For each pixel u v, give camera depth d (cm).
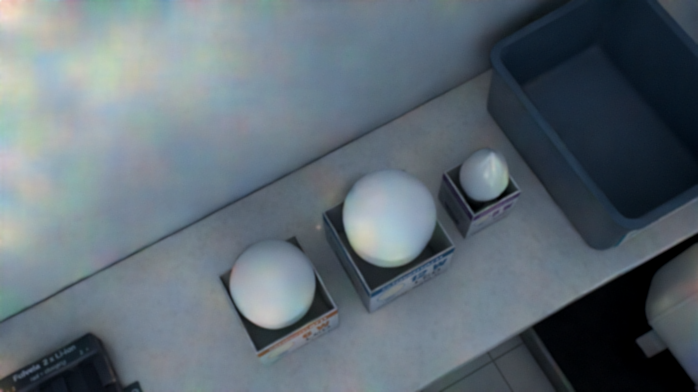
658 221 61.2
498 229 64.1
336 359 60.4
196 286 62.9
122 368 60.6
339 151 67.1
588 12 63.8
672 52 62.0
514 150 66.7
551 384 169.5
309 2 47.1
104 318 62.1
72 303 62.6
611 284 167.3
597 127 67.0
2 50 37.9
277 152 62.1
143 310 62.2
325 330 59.8
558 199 63.4
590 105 67.8
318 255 63.6
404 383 59.6
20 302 61.4
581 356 161.7
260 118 56.0
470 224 60.4
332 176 66.2
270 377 60.0
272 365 60.3
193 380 60.1
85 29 39.4
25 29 37.4
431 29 58.0
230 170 60.5
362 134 67.7
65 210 53.1
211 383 59.9
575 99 68.1
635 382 159.7
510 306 61.6
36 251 55.8
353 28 52.2
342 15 50.2
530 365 171.1
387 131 67.7
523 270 62.7
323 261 63.4
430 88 67.0
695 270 135.1
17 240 53.3
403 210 51.7
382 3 51.5
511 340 173.2
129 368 60.6
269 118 56.6
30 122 43.4
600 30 67.8
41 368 57.8
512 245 63.5
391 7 52.5
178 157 54.7
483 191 57.5
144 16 40.7
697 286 133.6
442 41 60.6
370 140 67.5
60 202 51.9
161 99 47.7
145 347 61.1
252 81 51.2
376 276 62.7
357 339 60.9
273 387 59.7
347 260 58.2
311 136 62.8
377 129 67.8
